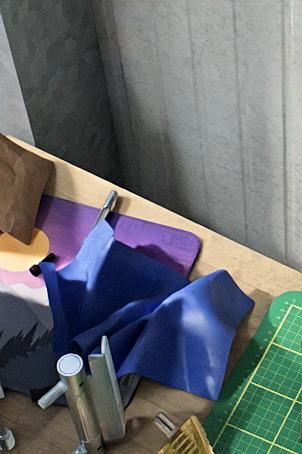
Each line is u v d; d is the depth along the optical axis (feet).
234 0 4.006
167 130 4.798
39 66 4.303
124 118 4.913
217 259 4.040
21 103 4.317
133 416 3.613
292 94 4.187
